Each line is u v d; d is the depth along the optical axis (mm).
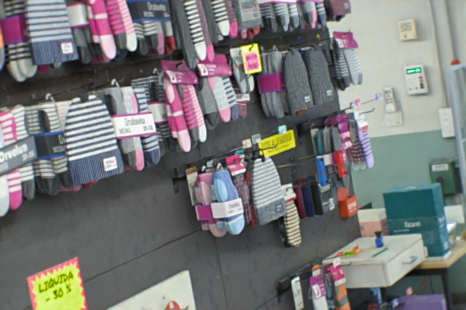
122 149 3228
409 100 6821
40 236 3091
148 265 3529
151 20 3456
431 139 6796
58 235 3159
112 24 3201
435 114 6754
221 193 3614
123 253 3419
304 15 4385
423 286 7003
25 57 2930
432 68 6709
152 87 3442
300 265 4440
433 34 6641
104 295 3317
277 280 4261
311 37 4695
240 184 3804
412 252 4688
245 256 4067
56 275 2900
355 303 4859
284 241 4254
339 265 4402
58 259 3149
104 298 3315
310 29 4730
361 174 7074
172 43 3561
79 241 3239
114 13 3214
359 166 4785
